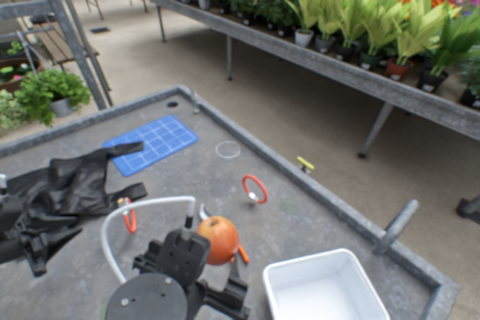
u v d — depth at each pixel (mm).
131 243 600
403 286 540
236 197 710
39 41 3151
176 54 3322
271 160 803
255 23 2357
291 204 695
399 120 2257
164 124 960
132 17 4622
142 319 176
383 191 1634
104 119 973
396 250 568
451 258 1305
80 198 632
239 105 2394
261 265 567
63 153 831
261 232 629
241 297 283
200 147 868
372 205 1549
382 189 1647
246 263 570
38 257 410
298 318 490
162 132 923
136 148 850
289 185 747
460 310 1126
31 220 447
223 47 3552
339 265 543
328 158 1861
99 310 495
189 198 229
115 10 4979
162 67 3006
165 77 2808
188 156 833
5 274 542
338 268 549
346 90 2664
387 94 1466
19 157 813
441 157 1894
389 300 519
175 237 245
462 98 1300
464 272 1253
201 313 494
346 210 646
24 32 854
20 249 406
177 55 3297
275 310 434
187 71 2936
